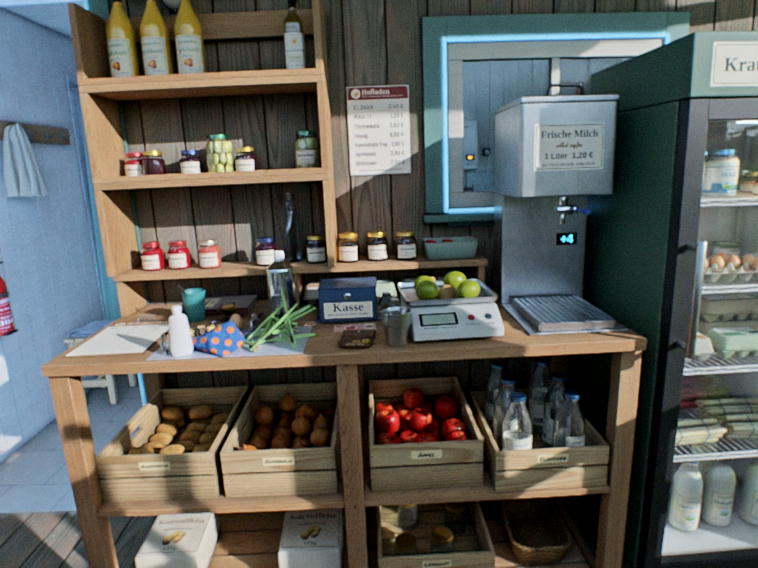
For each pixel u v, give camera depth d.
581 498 1.912
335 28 1.692
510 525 1.791
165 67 1.577
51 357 2.897
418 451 1.433
